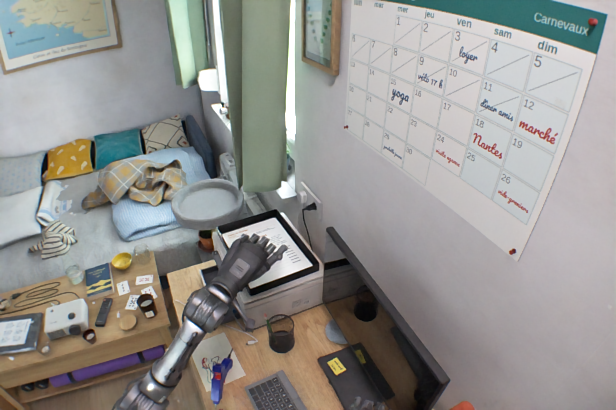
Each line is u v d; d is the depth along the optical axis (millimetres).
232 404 922
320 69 1006
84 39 2329
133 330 1450
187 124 3007
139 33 2517
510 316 621
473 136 605
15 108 2317
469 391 775
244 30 937
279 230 1306
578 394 493
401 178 840
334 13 856
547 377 555
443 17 580
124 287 1650
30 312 1467
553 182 483
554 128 456
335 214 1217
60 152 2501
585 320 470
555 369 536
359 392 947
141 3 2397
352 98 930
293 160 1726
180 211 1517
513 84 499
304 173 1369
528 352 591
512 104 512
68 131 2638
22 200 2013
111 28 2386
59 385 1431
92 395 1566
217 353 1057
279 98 1069
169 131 2822
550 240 510
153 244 1897
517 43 468
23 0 1947
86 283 1617
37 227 1899
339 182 1132
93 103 2630
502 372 664
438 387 599
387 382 798
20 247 1819
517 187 546
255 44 962
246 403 927
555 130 455
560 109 438
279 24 934
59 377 1424
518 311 600
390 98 789
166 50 2693
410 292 922
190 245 1955
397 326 701
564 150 450
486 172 600
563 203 475
